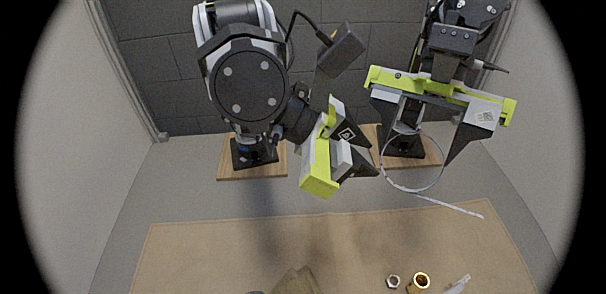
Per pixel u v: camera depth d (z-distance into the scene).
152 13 1.058
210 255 0.581
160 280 0.537
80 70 0.537
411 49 1.270
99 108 0.608
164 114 1.465
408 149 0.777
